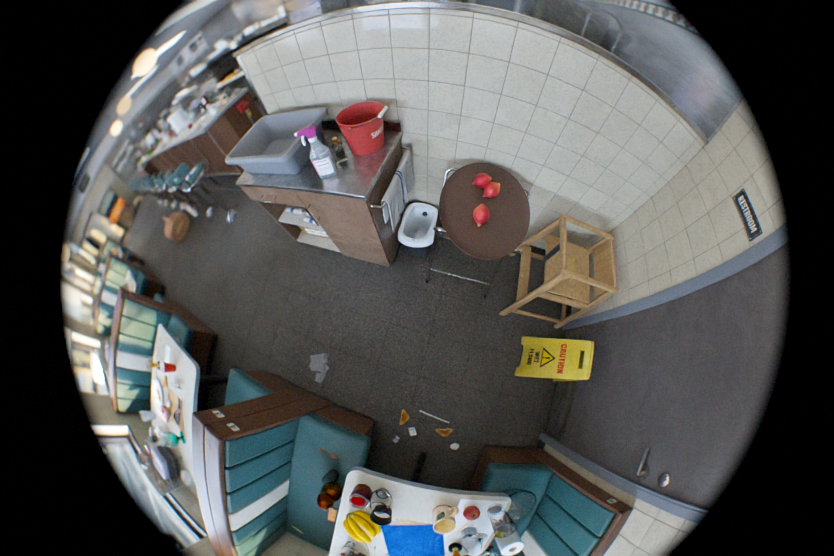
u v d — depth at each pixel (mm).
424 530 521
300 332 1519
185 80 1871
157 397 567
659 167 566
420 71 650
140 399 539
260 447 590
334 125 968
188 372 685
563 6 593
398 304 1601
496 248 889
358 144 830
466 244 892
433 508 569
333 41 515
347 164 886
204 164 1220
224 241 1787
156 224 1982
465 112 803
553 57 430
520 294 1347
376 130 797
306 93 787
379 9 379
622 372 783
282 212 1377
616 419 685
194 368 699
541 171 975
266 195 976
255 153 906
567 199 1075
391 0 1516
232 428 482
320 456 856
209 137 1322
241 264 1698
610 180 813
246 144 822
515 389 1402
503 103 703
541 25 326
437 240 1766
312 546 583
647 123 439
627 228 960
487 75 603
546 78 525
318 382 1404
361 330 1537
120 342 452
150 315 818
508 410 1352
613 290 869
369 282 1652
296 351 1471
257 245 1761
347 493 581
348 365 1455
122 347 466
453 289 1639
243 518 334
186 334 1027
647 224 780
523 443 1258
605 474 537
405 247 1604
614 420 695
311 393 1360
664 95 276
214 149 1525
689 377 361
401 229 1443
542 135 779
